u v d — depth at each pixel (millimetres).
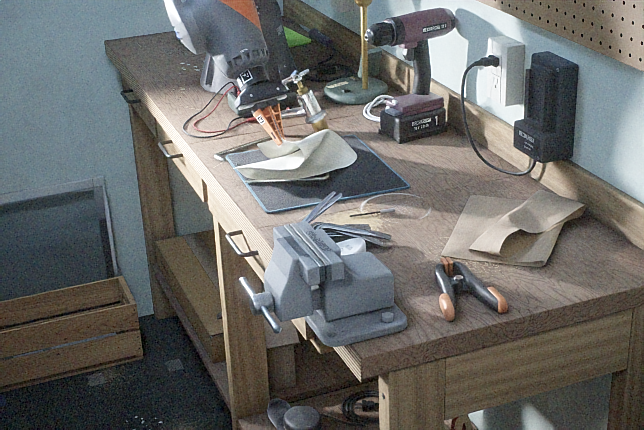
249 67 1992
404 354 1460
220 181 2007
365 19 2330
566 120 1811
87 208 3131
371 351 1447
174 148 2463
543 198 1813
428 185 1952
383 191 1925
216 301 2832
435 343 1473
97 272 3178
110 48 2877
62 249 3151
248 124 2286
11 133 2959
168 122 2332
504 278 1620
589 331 1586
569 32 1750
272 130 1992
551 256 1679
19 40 2869
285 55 2502
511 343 1535
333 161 2058
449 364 1506
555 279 1611
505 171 1971
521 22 1926
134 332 3065
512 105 1969
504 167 2016
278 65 2480
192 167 2320
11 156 2984
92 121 3034
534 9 1837
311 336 1757
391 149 2122
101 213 3125
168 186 3151
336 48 2773
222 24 1976
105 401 2922
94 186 3091
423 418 1526
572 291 1575
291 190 1945
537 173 1944
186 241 3166
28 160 3007
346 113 2326
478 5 2062
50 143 3012
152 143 3080
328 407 2519
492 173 1992
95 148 3069
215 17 1974
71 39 2921
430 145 2134
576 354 1594
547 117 1816
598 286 1586
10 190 3021
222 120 2316
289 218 1845
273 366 2562
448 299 1522
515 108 2005
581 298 1556
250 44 1983
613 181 1752
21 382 3009
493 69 1976
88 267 3162
